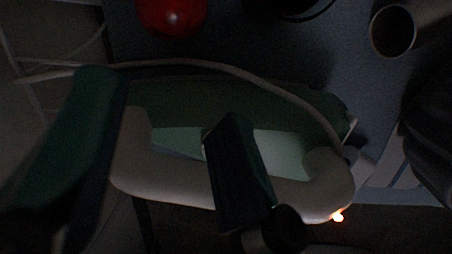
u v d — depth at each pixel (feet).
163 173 0.372
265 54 0.680
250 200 0.192
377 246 6.773
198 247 6.584
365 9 0.617
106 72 0.167
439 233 6.382
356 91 0.758
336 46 0.671
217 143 0.268
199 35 0.644
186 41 0.652
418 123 0.684
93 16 2.753
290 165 0.622
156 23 0.461
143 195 0.376
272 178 0.419
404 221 6.039
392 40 0.642
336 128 0.572
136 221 4.607
